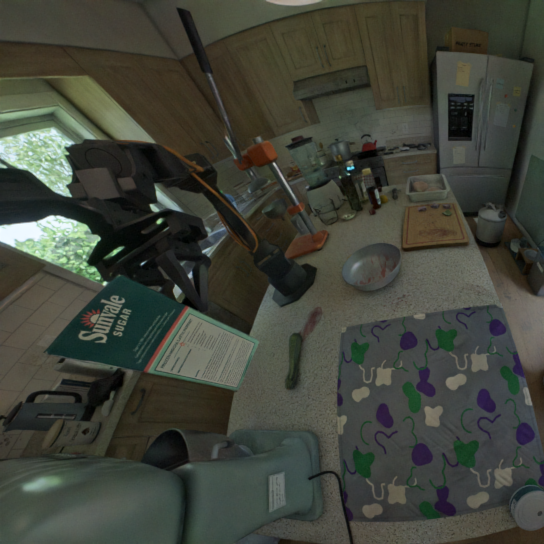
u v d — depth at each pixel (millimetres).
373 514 269
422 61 803
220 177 957
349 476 302
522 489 289
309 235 648
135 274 77
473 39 653
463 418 368
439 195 761
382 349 434
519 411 373
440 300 499
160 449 142
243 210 1071
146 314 76
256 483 156
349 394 383
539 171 1407
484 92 929
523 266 1831
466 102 991
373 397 383
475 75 801
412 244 582
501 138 1311
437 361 423
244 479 143
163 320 89
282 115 872
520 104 1006
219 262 834
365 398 381
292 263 478
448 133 1237
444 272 547
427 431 355
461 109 1043
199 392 653
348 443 334
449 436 351
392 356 426
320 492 268
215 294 817
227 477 124
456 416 370
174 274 93
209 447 174
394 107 1124
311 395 377
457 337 450
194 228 101
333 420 355
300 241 632
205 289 128
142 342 73
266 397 363
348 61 698
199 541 71
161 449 143
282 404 360
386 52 705
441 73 774
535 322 1530
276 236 1437
